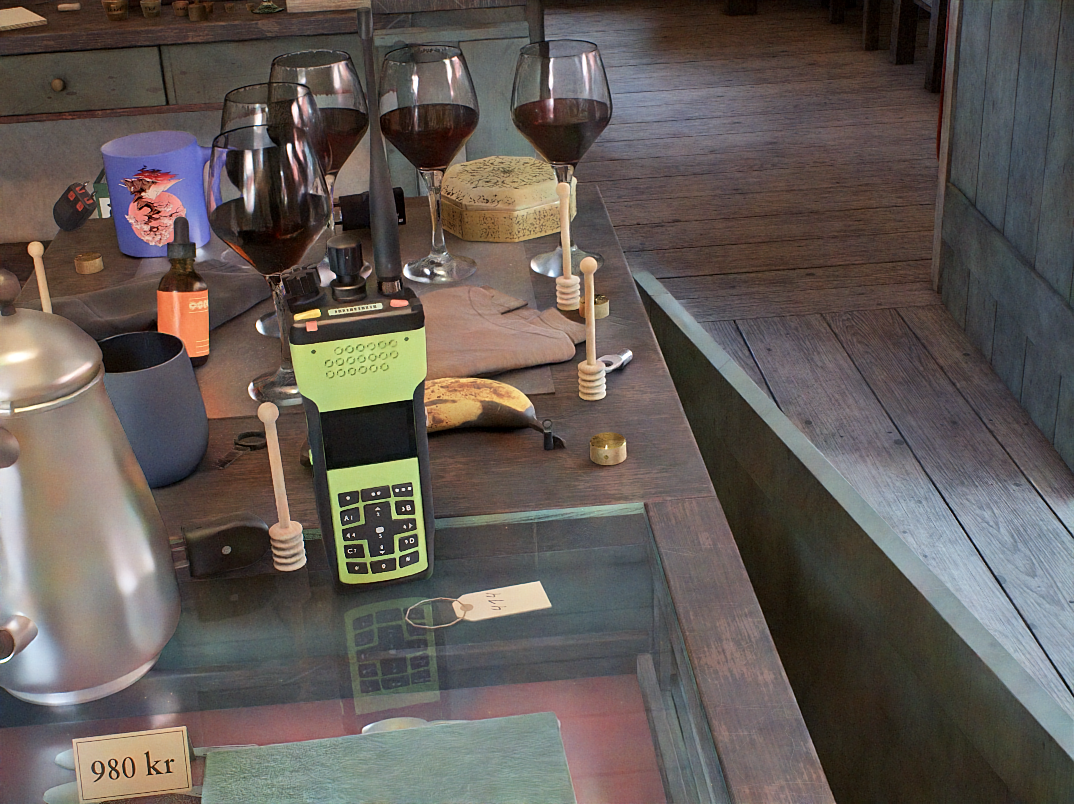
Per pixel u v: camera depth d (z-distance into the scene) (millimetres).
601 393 1132
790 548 1302
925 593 1058
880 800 1193
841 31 6265
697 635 851
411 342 843
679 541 943
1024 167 2960
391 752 759
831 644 1244
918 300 3619
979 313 3293
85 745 745
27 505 764
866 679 1184
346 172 3335
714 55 5983
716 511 974
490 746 760
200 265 1420
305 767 752
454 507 994
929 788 1100
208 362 1221
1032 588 2489
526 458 1052
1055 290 2827
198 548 918
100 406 785
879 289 3693
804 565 1276
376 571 900
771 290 3720
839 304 3618
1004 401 3112
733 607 874
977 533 2652
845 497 1184
